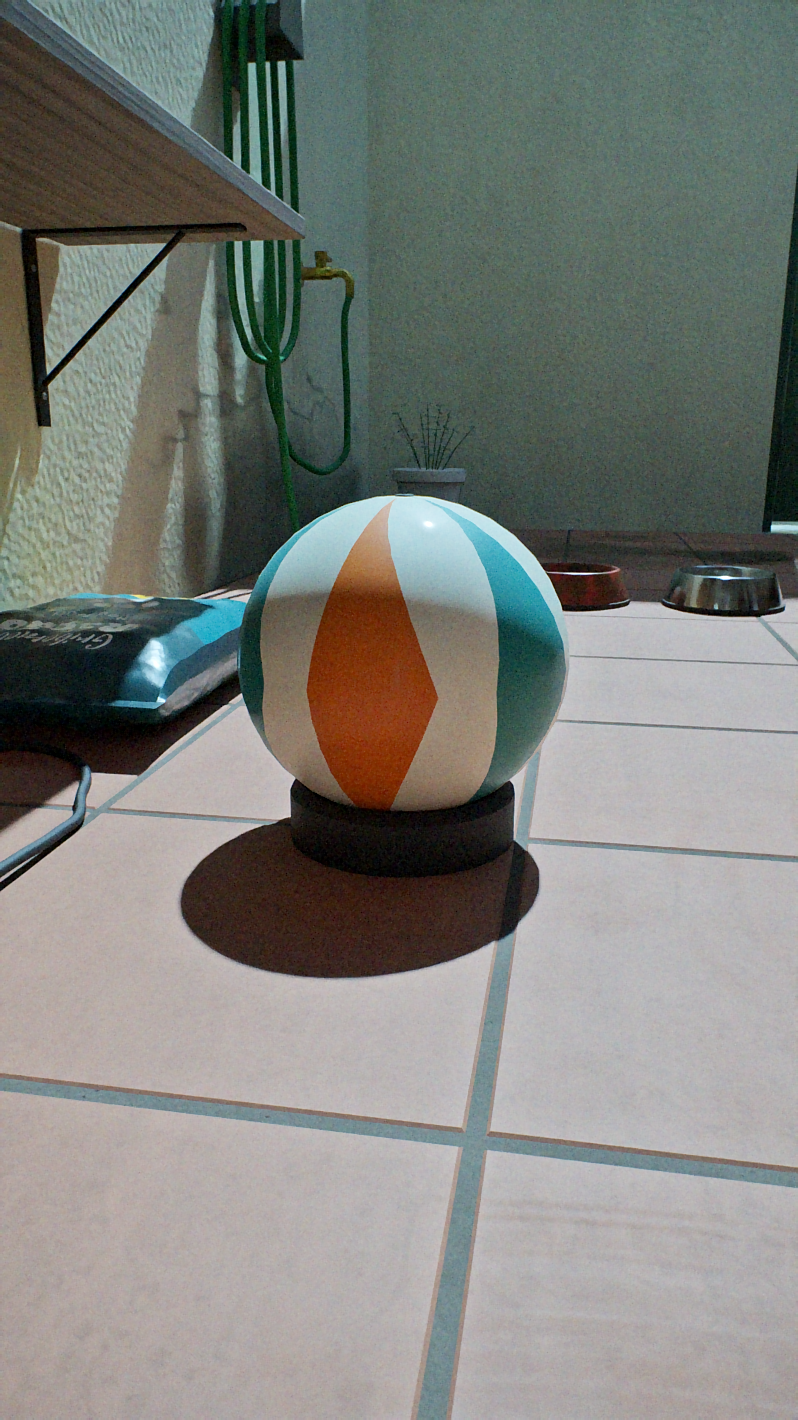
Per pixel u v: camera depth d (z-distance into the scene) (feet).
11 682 2.784
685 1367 0.945
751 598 5.000
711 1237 1.099
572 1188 1.170
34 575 3.874
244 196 3.137
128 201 3.210
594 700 3.359
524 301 9.218
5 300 3.590
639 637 4.435
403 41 8.842
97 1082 1.358
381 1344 0.968
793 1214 1.133
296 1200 1.150
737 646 4.252
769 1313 1.004
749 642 4.338
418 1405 0.911
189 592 5.437
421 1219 1.123
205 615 3.266
